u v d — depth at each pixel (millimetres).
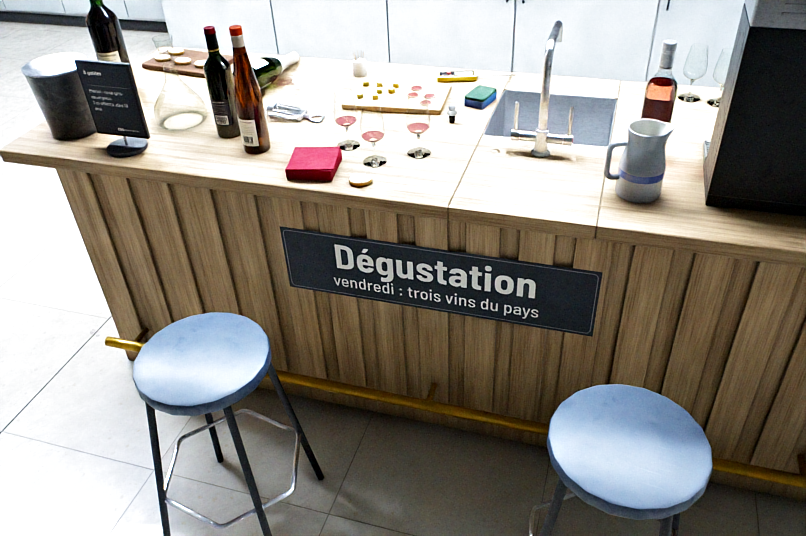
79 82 1962
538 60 4347
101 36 2160
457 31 4390
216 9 4790
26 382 2609
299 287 2161
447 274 1960
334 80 2311
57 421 2452
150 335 2548
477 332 2055
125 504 2172
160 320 2460
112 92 1874
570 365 2024
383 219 1913
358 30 4578
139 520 2126
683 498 1356
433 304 2040
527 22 4232
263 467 2261
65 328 2843
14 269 3180
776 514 2053
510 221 1645
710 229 1555
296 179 1806
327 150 1854
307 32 4692
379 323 2152
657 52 4114
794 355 1783
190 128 2069
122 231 2249
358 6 4483
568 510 2092
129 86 1845
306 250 2062
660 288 1783
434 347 2143
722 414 1965
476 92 2110
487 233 1840
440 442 2311
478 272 1923
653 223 1582
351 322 2185
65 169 1976
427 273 1979
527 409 2182
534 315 1954
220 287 2268
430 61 4557
